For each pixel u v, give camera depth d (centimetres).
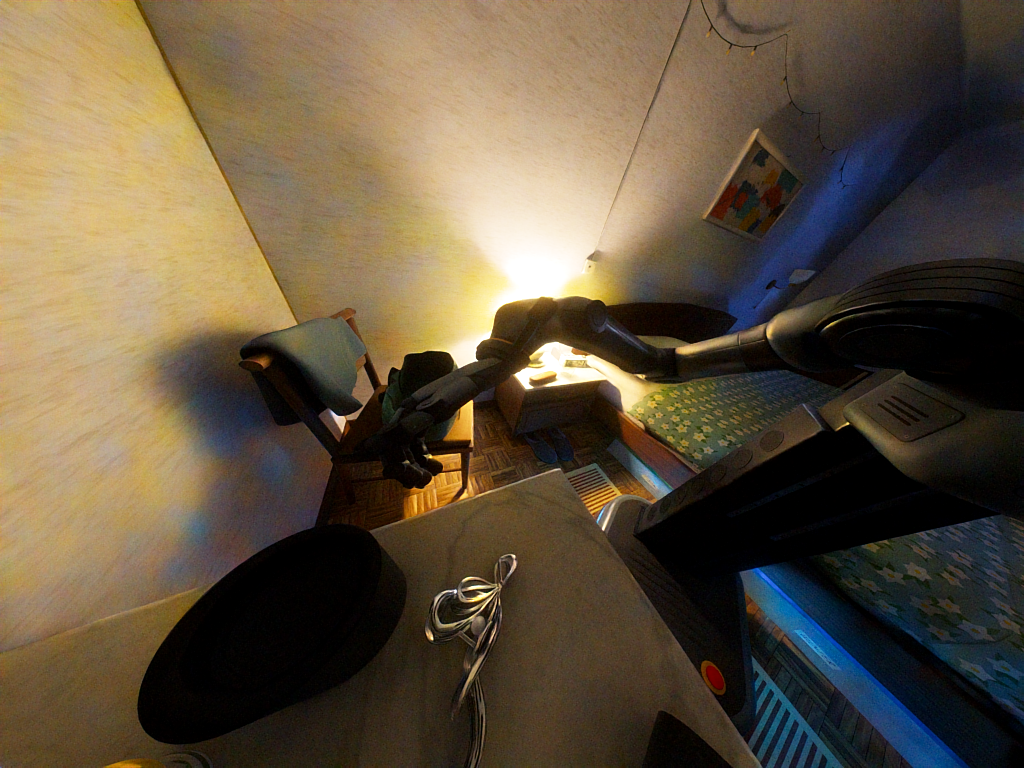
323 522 77.2
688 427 87.6
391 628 15.1
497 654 15.8
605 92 70.6
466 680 12.8
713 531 56.2
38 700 12.0
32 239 24.9
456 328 104.8
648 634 17.8
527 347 25.3
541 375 101.8
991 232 153.9
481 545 21.4
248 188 56.3
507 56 58.5
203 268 45.4
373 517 83.9
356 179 62.3
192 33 42.3
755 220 134.0
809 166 123.8
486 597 16.4
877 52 96.3
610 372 127.5
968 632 45.1
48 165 26.7
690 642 53.1
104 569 27.0
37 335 24.4
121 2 36.8
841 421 35.9
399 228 72.9
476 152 68.1
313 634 10.2
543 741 13.2
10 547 21.3
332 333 59.6
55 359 25.4
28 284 24.2
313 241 67.1
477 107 62.2
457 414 78.4
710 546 58.7
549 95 66.2
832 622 60.3
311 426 55.8
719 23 70.3
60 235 26.9
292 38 46.2
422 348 104.7
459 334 107.5
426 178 67.6
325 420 91.4
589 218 95.0
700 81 78.4
